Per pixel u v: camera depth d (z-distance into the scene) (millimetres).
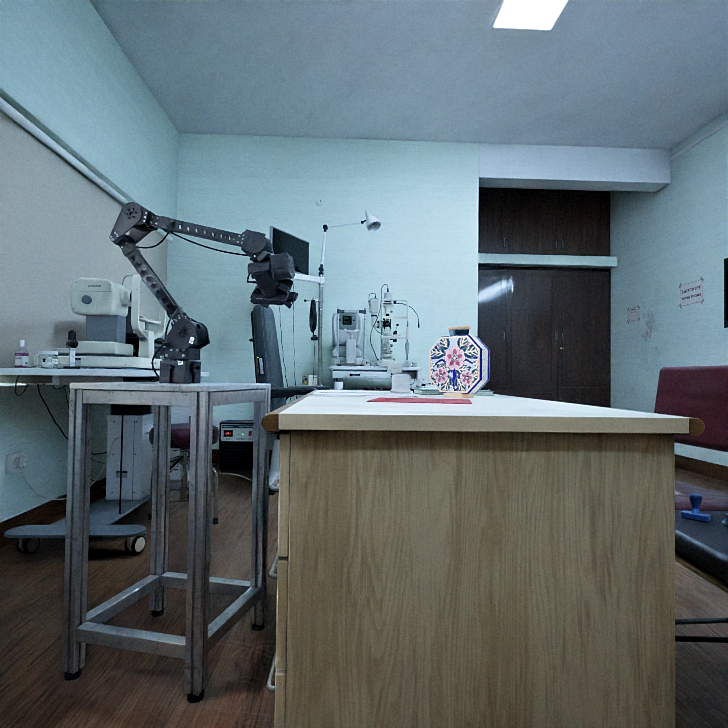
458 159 4748
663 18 3087
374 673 829
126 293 2499
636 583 852
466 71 3649
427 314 4695
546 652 842
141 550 2262
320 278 4180
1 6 2246
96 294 2439
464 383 1514
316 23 3174
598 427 826
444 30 3221
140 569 2063
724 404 1420
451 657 835
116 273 3570
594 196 5906
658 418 831
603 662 846
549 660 842
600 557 851
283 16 3116
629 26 3161
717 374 1462
